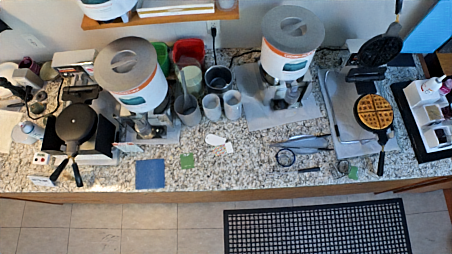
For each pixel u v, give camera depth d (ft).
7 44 4.322
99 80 3.118
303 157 4.168
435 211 6.622
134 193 4.411
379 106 3.902
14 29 3.992
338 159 4.147
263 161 4.155
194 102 4.235
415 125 4.206
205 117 4.419
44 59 4.824
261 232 6.537
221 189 4.021
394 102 4.481
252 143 4.257
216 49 4.882
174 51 4.387
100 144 3.795
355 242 6.394
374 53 3.552
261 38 4.664
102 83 3.102
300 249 6.375
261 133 4.312
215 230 6.593
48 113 4.458
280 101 4.417
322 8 3.970
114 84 3.083
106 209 6.777
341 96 4.507
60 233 6.553
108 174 4.105
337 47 4.884
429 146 4.044
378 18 4.158
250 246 6.423
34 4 3.553
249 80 4.642
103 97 4.559
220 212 6.746
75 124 3.783
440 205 6.672
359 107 3.922
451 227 6.467
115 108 4.480
